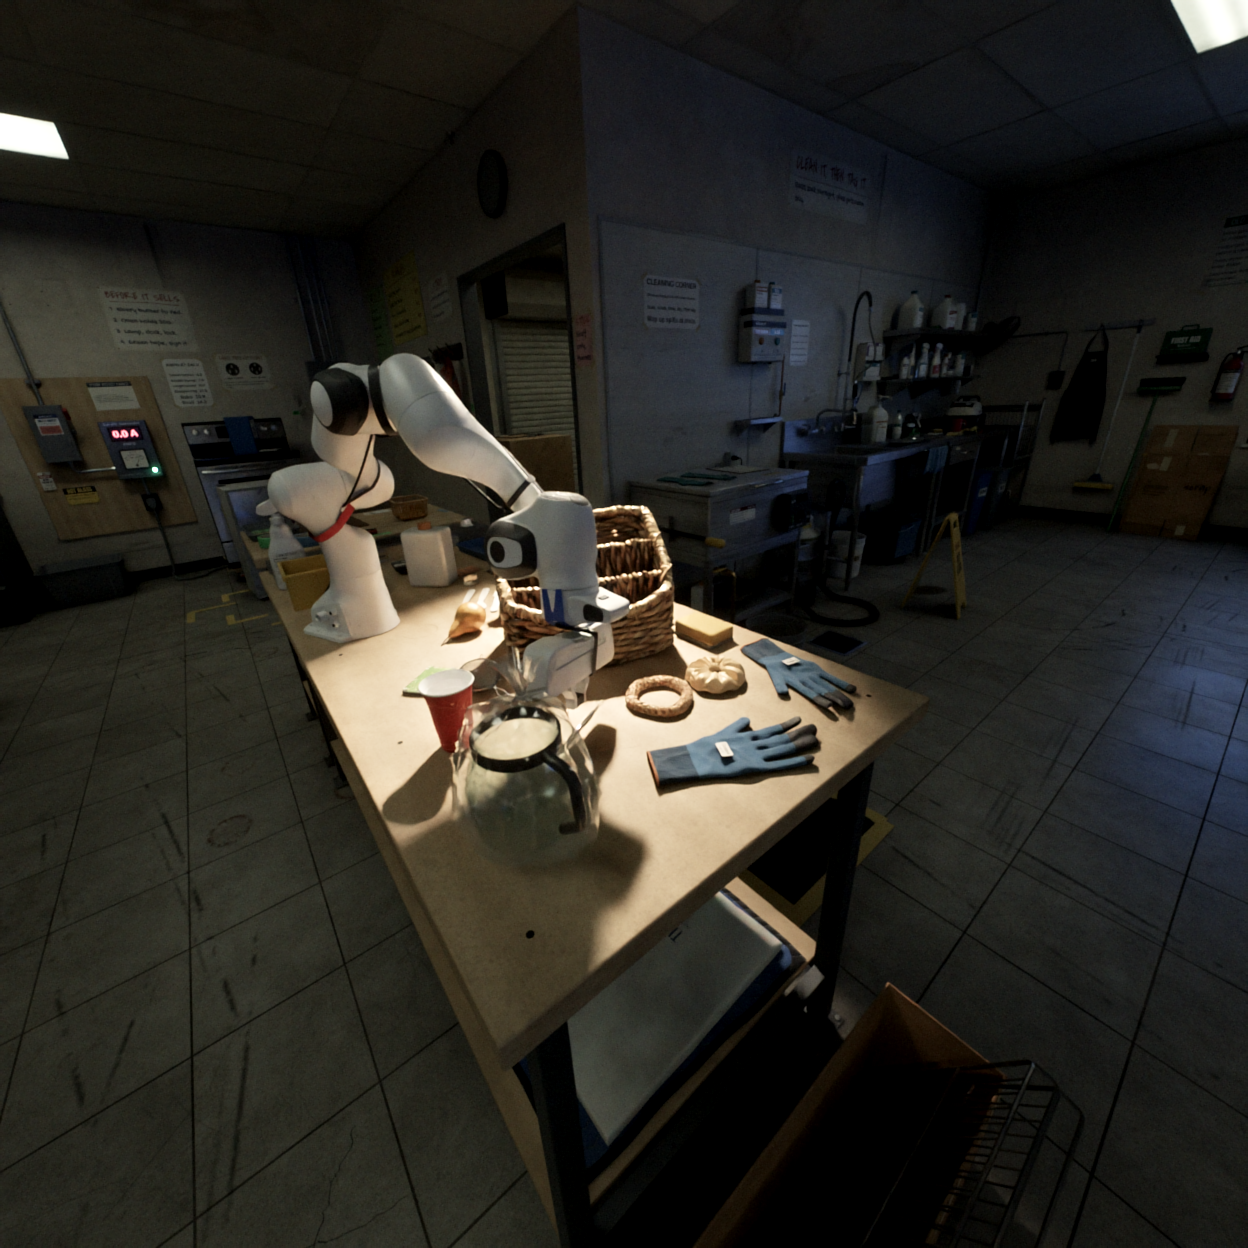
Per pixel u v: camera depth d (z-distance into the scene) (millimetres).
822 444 4064
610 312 2648
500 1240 913
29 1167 1035
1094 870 1531
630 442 2947
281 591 1561
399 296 4470
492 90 2733
